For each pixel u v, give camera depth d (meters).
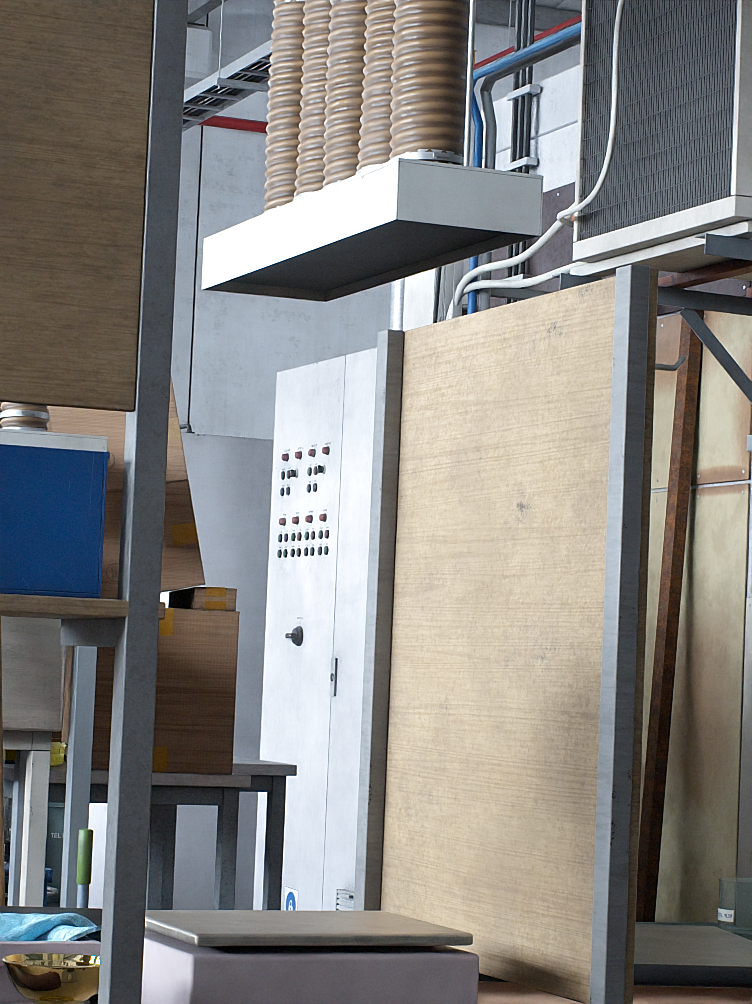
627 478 2.415
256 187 16.713
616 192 6.675
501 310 2.732
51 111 2.179
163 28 2.219
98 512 2.189
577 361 2.562
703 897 7.453
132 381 2.197
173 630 6.043
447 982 2.437
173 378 16.438
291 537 8.827
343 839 8.251
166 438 2.205
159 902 6.578
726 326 7.537
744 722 7.306
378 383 2.973
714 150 6.198
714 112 6.233
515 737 2.637
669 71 6.431
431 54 4.127
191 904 9.100
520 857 2.609
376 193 4.038
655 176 6.462
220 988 2.349
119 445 6.043
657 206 6.444
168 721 6.030
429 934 2.438
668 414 7.822
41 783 5.194
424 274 10.851
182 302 16.483
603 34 6.775
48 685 5.156
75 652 5.178
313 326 16.829
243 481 9.241
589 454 2.526
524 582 2.640
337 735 8.353
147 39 2.215
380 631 2.940
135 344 2.200
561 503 2.575
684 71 6.361
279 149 4.672
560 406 2.590
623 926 2.394
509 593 2.671
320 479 8.633
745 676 7.316
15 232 2.163
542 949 2.552
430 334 2.900
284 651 8.841
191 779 6.037
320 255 4.466
